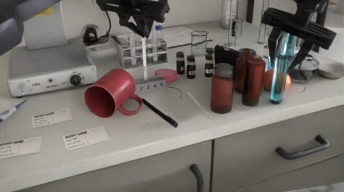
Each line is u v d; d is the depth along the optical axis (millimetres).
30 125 710
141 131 681
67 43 999
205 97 806
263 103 774
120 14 656
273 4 1528
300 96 801
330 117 840
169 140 658
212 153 743
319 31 655
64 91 850
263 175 840
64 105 785
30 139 662
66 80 839
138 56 963
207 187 778
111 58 1049
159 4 611
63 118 731
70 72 834
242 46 1123
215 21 1406
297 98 792
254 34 1238
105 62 1020
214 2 1409
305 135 833
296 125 802
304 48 673
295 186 917
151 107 751
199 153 719
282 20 669
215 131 694
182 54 898
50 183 608
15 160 605
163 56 1026
